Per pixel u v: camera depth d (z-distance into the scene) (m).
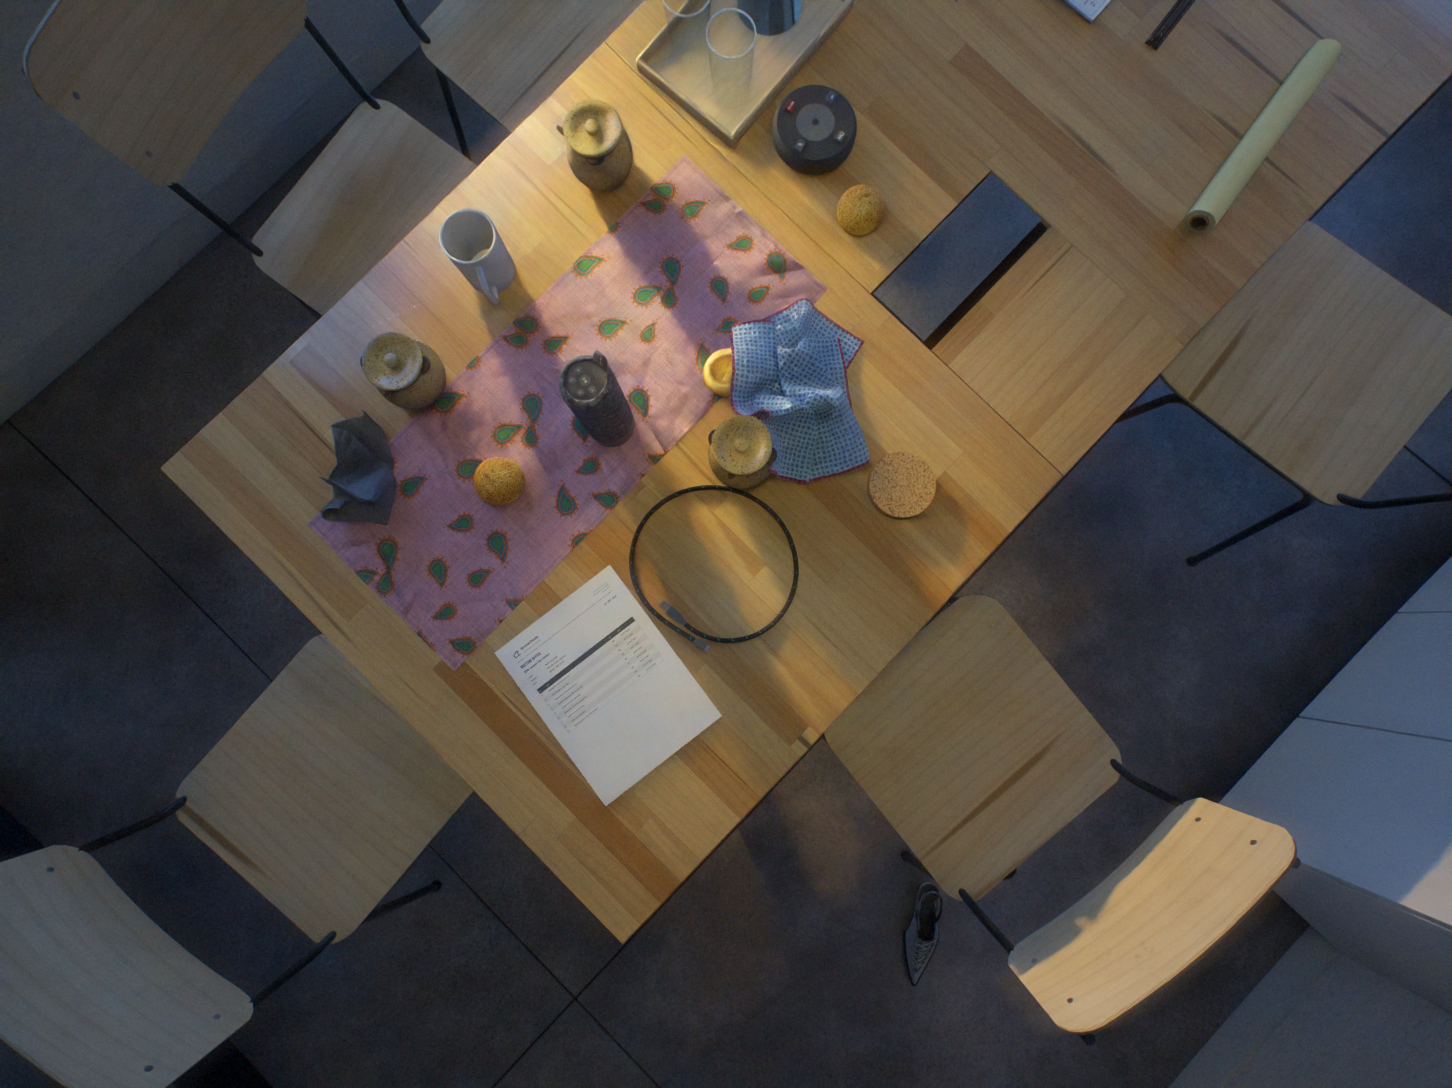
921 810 1.261
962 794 1.264
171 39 1.091
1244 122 1.060
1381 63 1.066
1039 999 0.965
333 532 1.012
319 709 1.275
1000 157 1.056
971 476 1.019
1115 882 1.088
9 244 1.533
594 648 0.995
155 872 1.695
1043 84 1.065
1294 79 1.023
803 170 1.040
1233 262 1.044
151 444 1.775
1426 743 1.336
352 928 1.245
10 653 1.735
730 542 1.012
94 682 1.730
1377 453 1.311
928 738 1.271
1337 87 1.063
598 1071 1.660
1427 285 1.807
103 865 1.697
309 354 1.033
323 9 1.642
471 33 1.375
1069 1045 1.665
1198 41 1.069
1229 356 1.326
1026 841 1.257
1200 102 1.062
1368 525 1.760
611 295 1.039
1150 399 1.785
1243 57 1.067
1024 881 1.693
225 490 1.017
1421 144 1.834
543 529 1.012
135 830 1.189
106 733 1.720
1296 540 1.757
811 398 0.976
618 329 1.035
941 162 1.056
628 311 1.037
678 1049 1.664
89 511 1.762
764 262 1.043
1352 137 1.058
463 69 1.369
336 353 1.033
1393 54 1.067
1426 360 1.325
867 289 1.041
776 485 1.018
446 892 1.691
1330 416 1.317
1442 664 1.444
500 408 1.026
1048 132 1.059
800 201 1.051
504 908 1.688
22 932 0.973
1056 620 1.742
